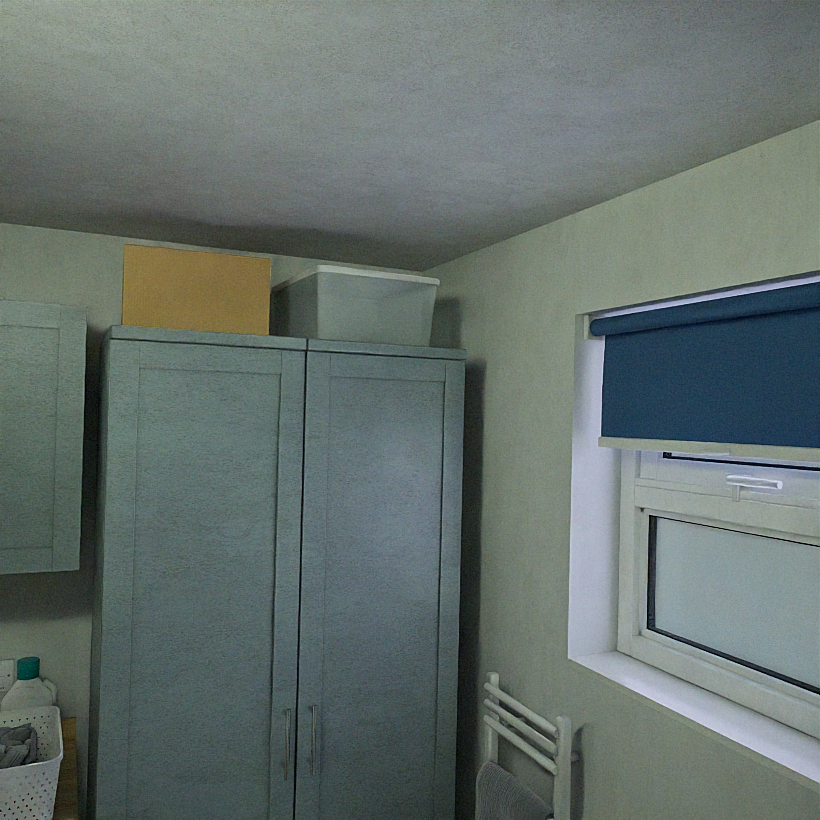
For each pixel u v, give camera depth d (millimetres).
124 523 1664
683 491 1681
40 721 1843
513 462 2041
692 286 1472
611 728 1651
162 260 1858
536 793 1901
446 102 1199
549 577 1876
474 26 964
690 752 1444
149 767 1693
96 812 1657
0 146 1452
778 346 1363
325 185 1650
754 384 1405
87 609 2146
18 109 1270
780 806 1261
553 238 1901
